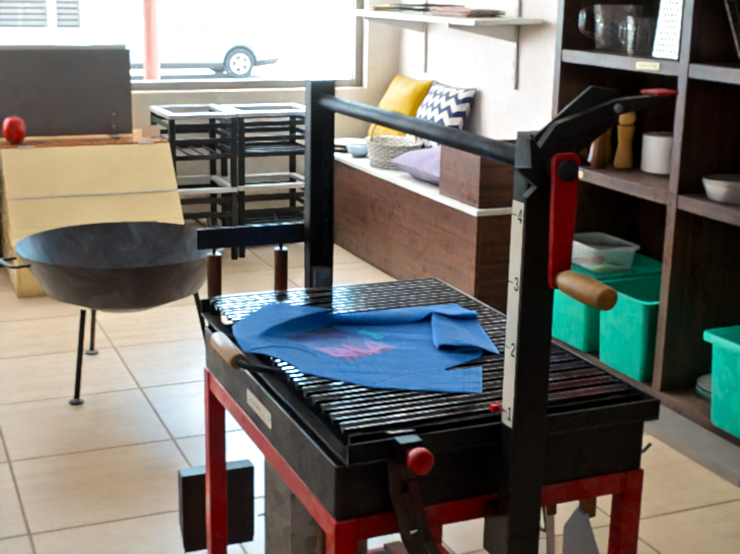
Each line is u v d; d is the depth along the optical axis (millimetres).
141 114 4907
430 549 1377
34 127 4430
